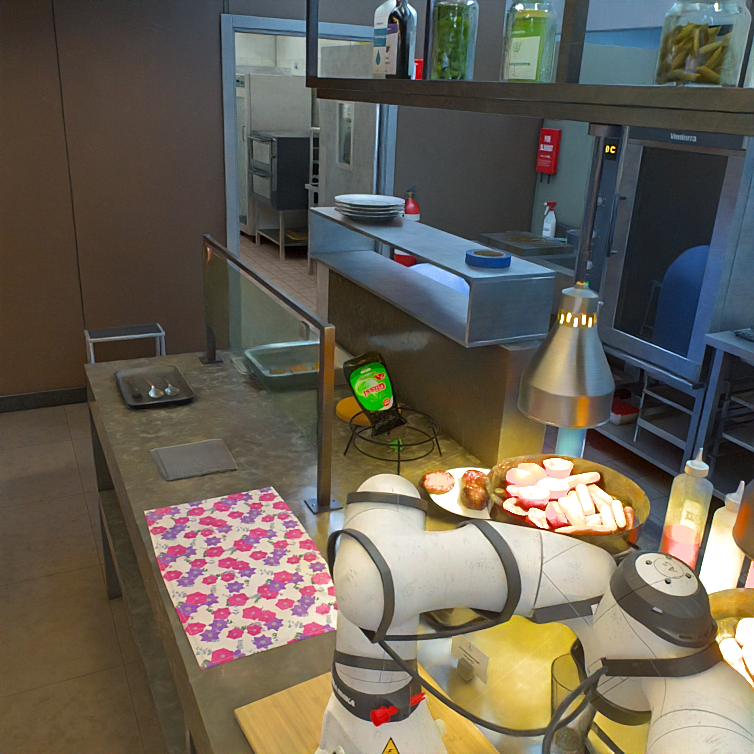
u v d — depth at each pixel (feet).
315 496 5.718
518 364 5.881
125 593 6.888
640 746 3.643
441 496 5.586
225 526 5.273
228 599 4.532
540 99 4.332
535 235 16.337
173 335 14.864
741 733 2.345
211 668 3.998
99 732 7.255
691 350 10.843
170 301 14.602
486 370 6.125
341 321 8.755
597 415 4.505
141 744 7.147
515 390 5.961
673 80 3.971
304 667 4.035
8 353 13.627
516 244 15.252
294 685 3.911
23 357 13.765
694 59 3.698
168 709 5.641
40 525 10.520
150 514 5.374
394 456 6.399
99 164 13.205
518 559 2.979
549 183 17.010
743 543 3.333
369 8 14.332
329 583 4.722
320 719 3.658
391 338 7.626
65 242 13.402
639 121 3.836
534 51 5.635
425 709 3.354
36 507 10.950
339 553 2.944
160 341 13.838
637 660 2.676
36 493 11.313
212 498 5.623
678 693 2.520
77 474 11.905
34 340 13.747
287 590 4.638
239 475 5.970
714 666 2.598
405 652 3.196
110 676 7.937
